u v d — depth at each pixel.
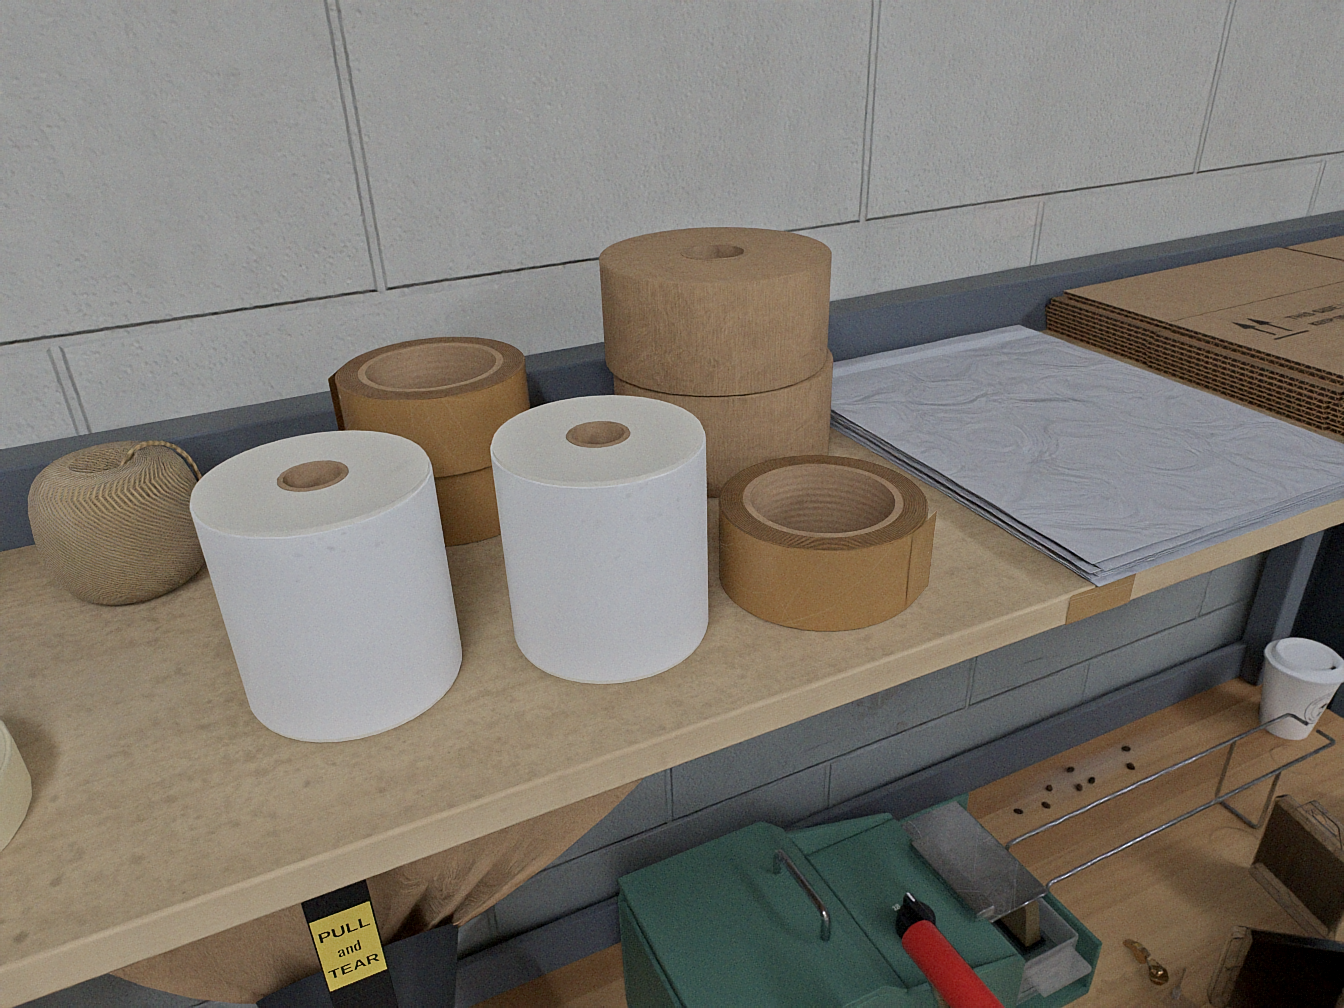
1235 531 0.564
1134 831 1.169
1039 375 0.754
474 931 0.985
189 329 0.635
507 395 0.556
